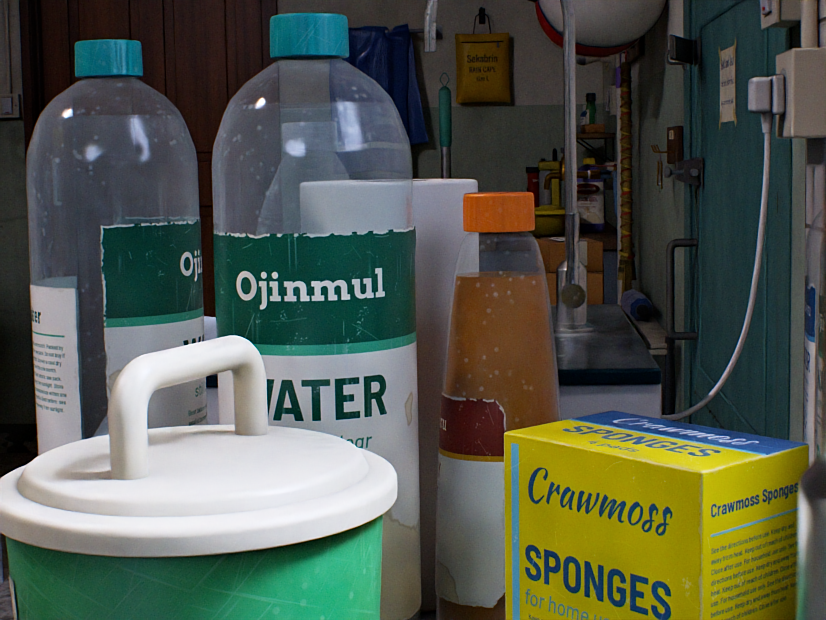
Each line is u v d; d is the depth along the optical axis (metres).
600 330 1.215
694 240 2.343
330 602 0.430
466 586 0.654
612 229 4.158
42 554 0.420
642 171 3.342
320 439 0.487
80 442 0.490
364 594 0.447
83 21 5.041
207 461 0.448
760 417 1.753
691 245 2.345
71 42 5.060
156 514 0.409
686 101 2.420
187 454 0.457
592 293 2.984
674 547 0.484
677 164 2.391
